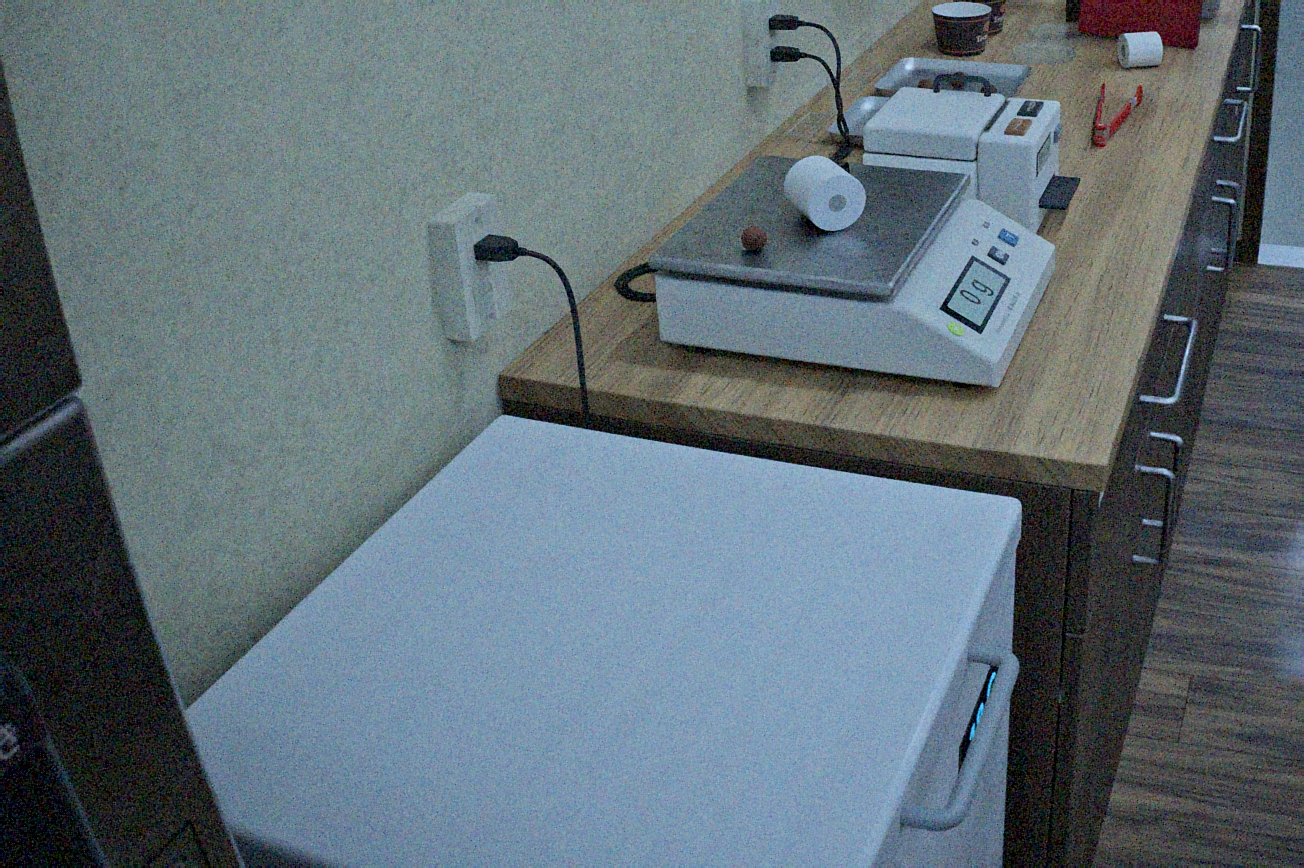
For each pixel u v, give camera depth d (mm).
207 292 939
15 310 324
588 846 773
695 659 930
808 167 1342
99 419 850
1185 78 2098
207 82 921
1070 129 1900
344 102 1065
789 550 1044
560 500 1112
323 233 1055
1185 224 1767
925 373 1253
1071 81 2098
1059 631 1216
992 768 1136
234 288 965
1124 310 1396
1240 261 3409
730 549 1047
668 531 1070
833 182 1315
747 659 929
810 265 1265
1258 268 3379
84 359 835
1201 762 1880
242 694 891
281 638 948
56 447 339
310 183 1035
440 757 841
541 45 1336
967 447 1175
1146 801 1817
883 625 959
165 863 379
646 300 1445
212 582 959
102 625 356
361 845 769
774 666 921
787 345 1289
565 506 1104
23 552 329
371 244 1114
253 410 993
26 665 330
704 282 1296
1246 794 1816
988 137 1528
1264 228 3601
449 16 1187
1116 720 1652
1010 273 1365
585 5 1409
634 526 1077
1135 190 1690
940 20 2219
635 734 862
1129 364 1294
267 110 982
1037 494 1170
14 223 322
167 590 915
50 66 791
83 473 348
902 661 923
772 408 1240
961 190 1432
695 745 852
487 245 1206
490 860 761
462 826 786
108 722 358
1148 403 1432
